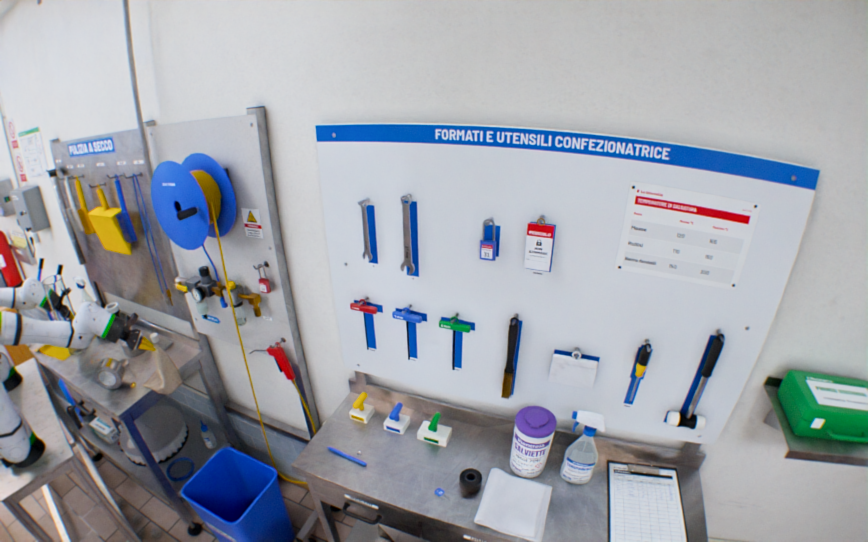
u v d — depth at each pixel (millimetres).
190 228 1117
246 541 1380
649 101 755
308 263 1284
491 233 982
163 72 1174
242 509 1744
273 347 1374
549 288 988
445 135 917
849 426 662
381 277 1158
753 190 713
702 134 739
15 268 2536
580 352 1031
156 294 1664
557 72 799
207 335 1704
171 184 1072
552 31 764
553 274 968
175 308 1642
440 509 1015
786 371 861
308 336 1435
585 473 1039
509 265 1001
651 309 911
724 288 820
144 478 1664
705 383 901
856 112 577
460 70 871
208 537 1677
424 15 839
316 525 1709
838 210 671
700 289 845
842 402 691
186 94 1178
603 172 825
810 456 685
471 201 965
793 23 566
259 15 971
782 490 998
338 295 1248
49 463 1144
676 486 1009
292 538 1701
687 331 897
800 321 800
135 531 1633
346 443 1227
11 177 2054
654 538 874
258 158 1125
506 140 873
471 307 1093
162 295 1587
